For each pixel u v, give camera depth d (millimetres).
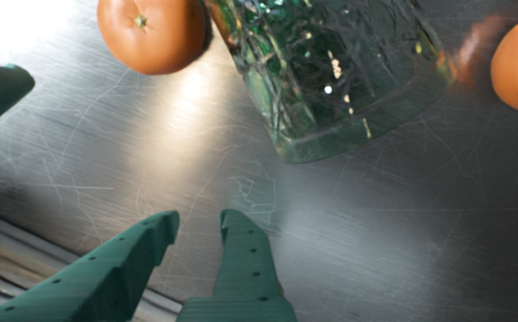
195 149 215
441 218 230
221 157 217
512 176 218
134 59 163
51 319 62
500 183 220
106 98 204
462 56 193
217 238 238
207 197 227
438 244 237
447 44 190
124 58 166
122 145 215
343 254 241
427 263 243
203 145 214
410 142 211
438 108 203
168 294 256
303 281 250
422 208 227
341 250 240
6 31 191
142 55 161
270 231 235
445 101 202
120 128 211
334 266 245
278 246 240
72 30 191
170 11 154
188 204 229
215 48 193
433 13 185
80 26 190
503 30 187
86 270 79
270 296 55
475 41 190
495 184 220
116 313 81
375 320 262
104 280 76
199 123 209
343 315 261
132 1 151
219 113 206
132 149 215
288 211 230
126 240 93
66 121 210
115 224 235
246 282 73
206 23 188
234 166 219
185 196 227
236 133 211
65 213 233
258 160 217
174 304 254
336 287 252
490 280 247
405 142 211
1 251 219
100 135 212
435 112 204
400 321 262
